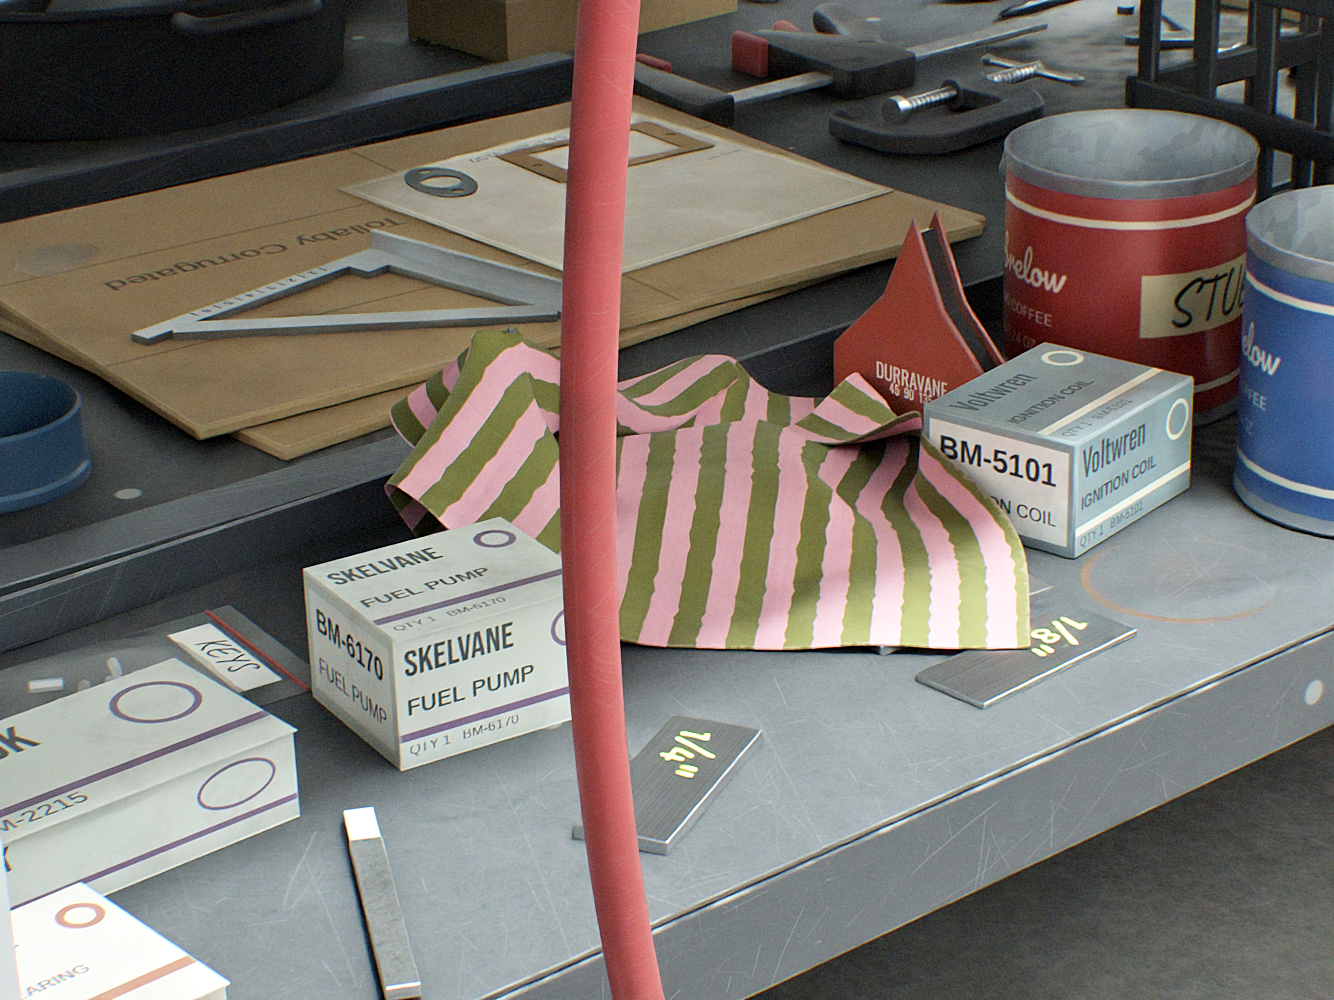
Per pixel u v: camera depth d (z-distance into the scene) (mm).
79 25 2061
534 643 1278
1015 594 1388
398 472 1384
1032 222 1555
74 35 2064
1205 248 1539
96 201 1977
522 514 1378
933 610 1375
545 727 1295
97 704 1238
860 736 1280
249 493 1519
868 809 1223
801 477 1455
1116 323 1547
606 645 941
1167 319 1547
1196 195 1525
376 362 1654
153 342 1688
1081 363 1506
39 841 1151
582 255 878
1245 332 1465
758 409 1608
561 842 1206
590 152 864
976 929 1698
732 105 2087
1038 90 2159
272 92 2152
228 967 1128
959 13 2360
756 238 1828
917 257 1560
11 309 1751
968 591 1392
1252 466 1473
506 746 1281
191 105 2113
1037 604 1392
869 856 1216
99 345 1690
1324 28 1581
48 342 1714
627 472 1469
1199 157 1624
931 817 1232
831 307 1761
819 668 1339
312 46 2175
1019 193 1561
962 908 1719
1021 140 1608
